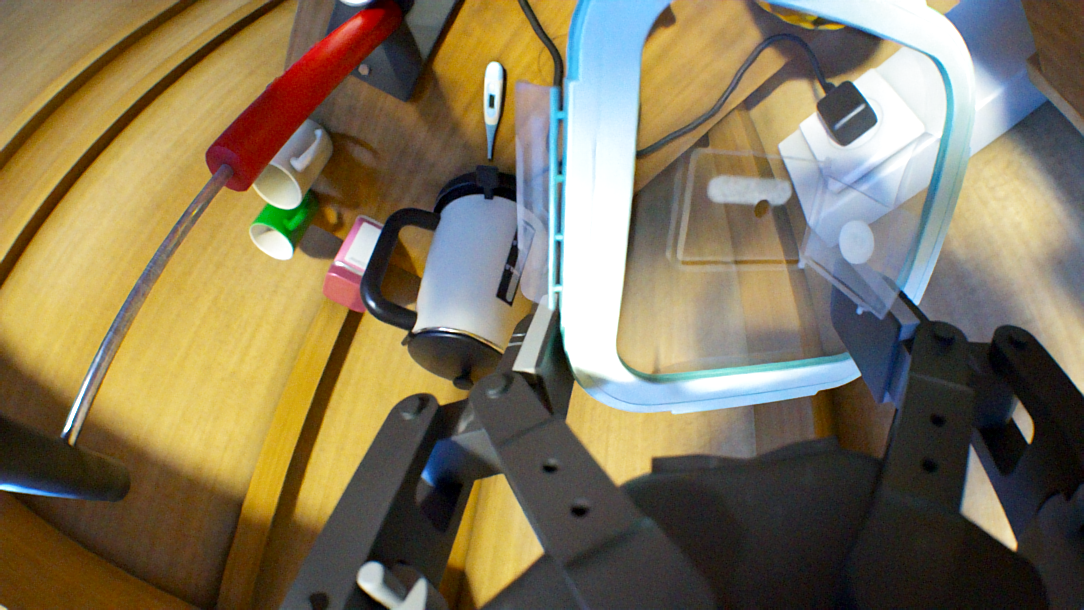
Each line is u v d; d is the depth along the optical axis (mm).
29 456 69
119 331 140
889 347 73
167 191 560
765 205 316
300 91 244
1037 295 129
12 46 359
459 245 475
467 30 375
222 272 578
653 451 365
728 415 311
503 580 463
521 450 63
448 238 487
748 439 284
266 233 574
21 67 380
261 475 466
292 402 535
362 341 675
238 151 201
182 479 422
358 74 412
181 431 449
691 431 338
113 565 282
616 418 433
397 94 431
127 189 512
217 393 504
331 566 54
